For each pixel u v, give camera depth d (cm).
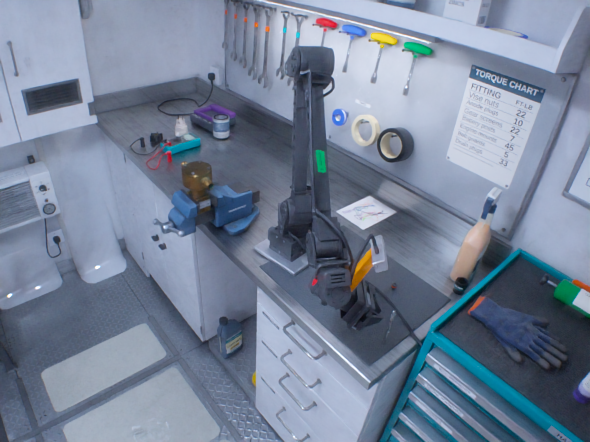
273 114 184.9
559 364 80.9
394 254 124.7
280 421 138.8
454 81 111.6
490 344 87.7
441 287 114.1
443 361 88.1
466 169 120.2
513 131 103.4
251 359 186.9
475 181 117.5
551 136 96.0
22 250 208.3
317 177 86.3
